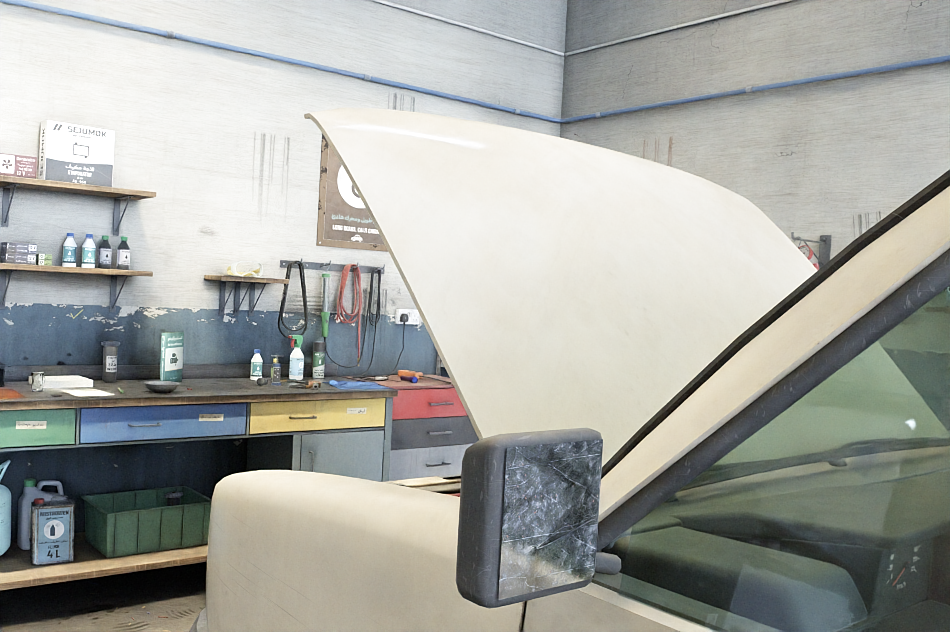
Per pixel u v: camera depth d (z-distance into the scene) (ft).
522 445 2.640
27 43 12.455
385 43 16.199
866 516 3.443
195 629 6.073
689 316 5.871
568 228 5.910
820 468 5.229
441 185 5.554
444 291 4.785
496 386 4.460
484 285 4.990
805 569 3.134
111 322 13.449
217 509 5.817
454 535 3.723
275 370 13.995
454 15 17.132
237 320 14.734
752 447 5.190
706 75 16.053
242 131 14.584
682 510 3.988
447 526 3.809
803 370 2.643
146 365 13.774
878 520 3.360
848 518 3.405
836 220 14.000
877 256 2.627
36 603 11.871
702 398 2.977
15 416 10.836
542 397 4.567
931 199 2.695
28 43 12.463
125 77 13.349
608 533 3.073
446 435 15.544
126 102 13.384
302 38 15.154
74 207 13.009
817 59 14.301
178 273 14.060
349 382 14.460
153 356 13.887
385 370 16.634
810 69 14.399
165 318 13.972
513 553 2.635
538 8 18.472
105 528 12.112
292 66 15.071
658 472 2.961
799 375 2.649
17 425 10.855
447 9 17.020
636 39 17.399
